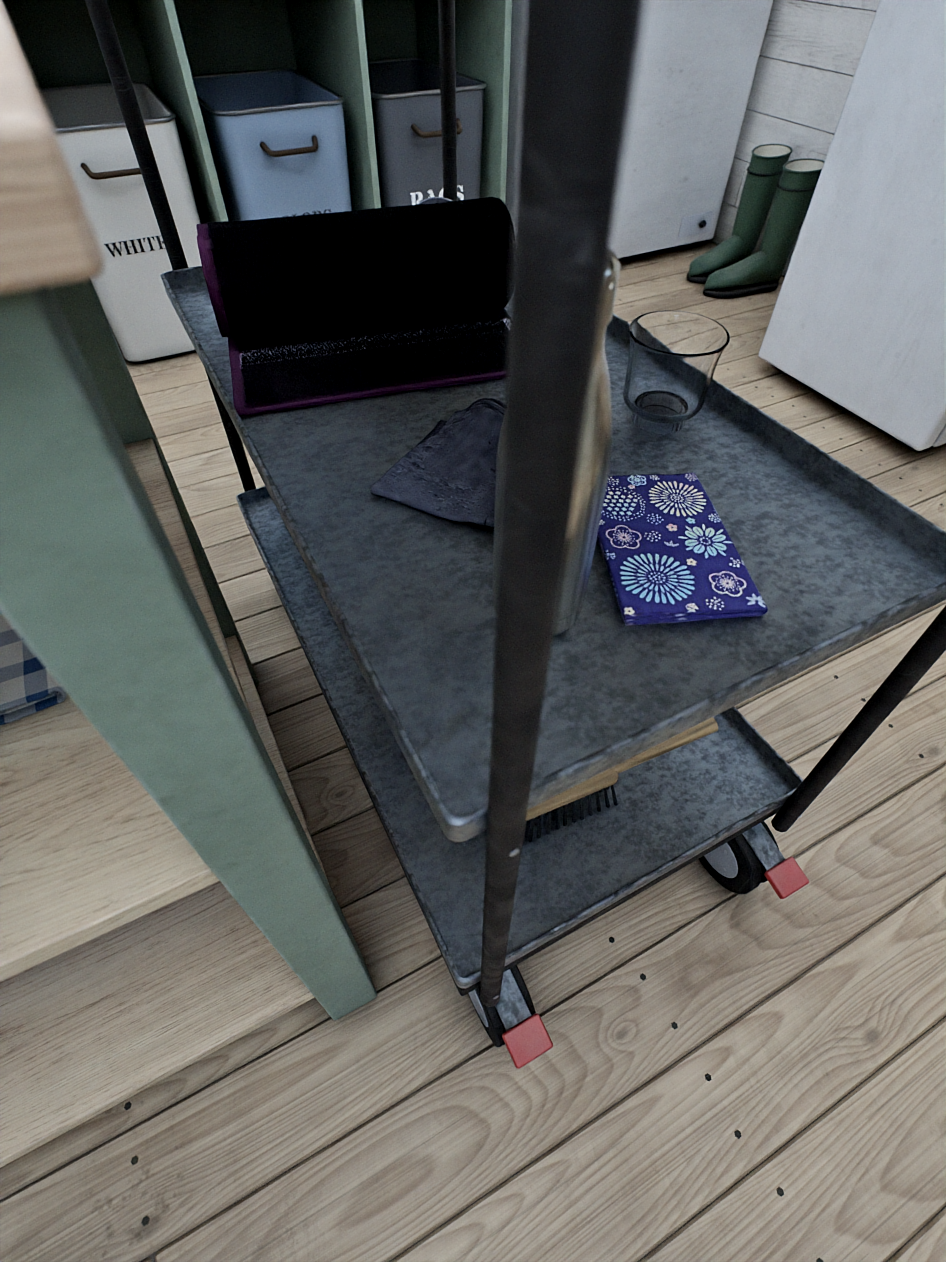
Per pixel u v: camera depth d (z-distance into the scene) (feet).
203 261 2.287
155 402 5.820
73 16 5.691
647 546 1.786
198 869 1.426
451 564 1.781
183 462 5.222
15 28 5.583
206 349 2.592
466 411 2.110
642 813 2.602
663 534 1.817
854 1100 2.500
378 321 2.680
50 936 1.334
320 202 5.984
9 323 0.589
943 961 2.823
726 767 2.739
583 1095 2.507
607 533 1.815
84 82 5.995
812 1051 2.604
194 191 6.313
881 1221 2.274
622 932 2.897
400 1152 2.392
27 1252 2.214
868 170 4.720
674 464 2.092
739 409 2.221
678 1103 2.491
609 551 1.767
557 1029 2.651
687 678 1.529
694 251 8.267
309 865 1.603
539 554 0.648
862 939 2.881
